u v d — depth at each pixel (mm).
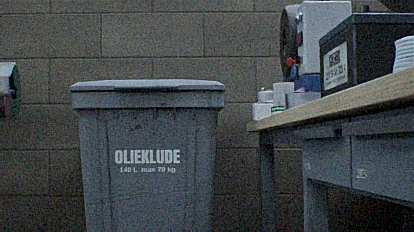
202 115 2501
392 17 1422
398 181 1004
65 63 3109
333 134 1337
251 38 3129
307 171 1736
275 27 3135
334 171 1430
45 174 3067
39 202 3056
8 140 3077
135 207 2480
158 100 2484
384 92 958
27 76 3102
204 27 3131
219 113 3099
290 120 1784
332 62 1612
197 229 2479
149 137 2494
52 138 3081
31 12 3127
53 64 3108
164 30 3127
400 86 887
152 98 2485
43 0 3132
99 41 3119
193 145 2489
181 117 2499
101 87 2481
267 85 3112
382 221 3068
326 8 2414
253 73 3116
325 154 1520
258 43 3128
